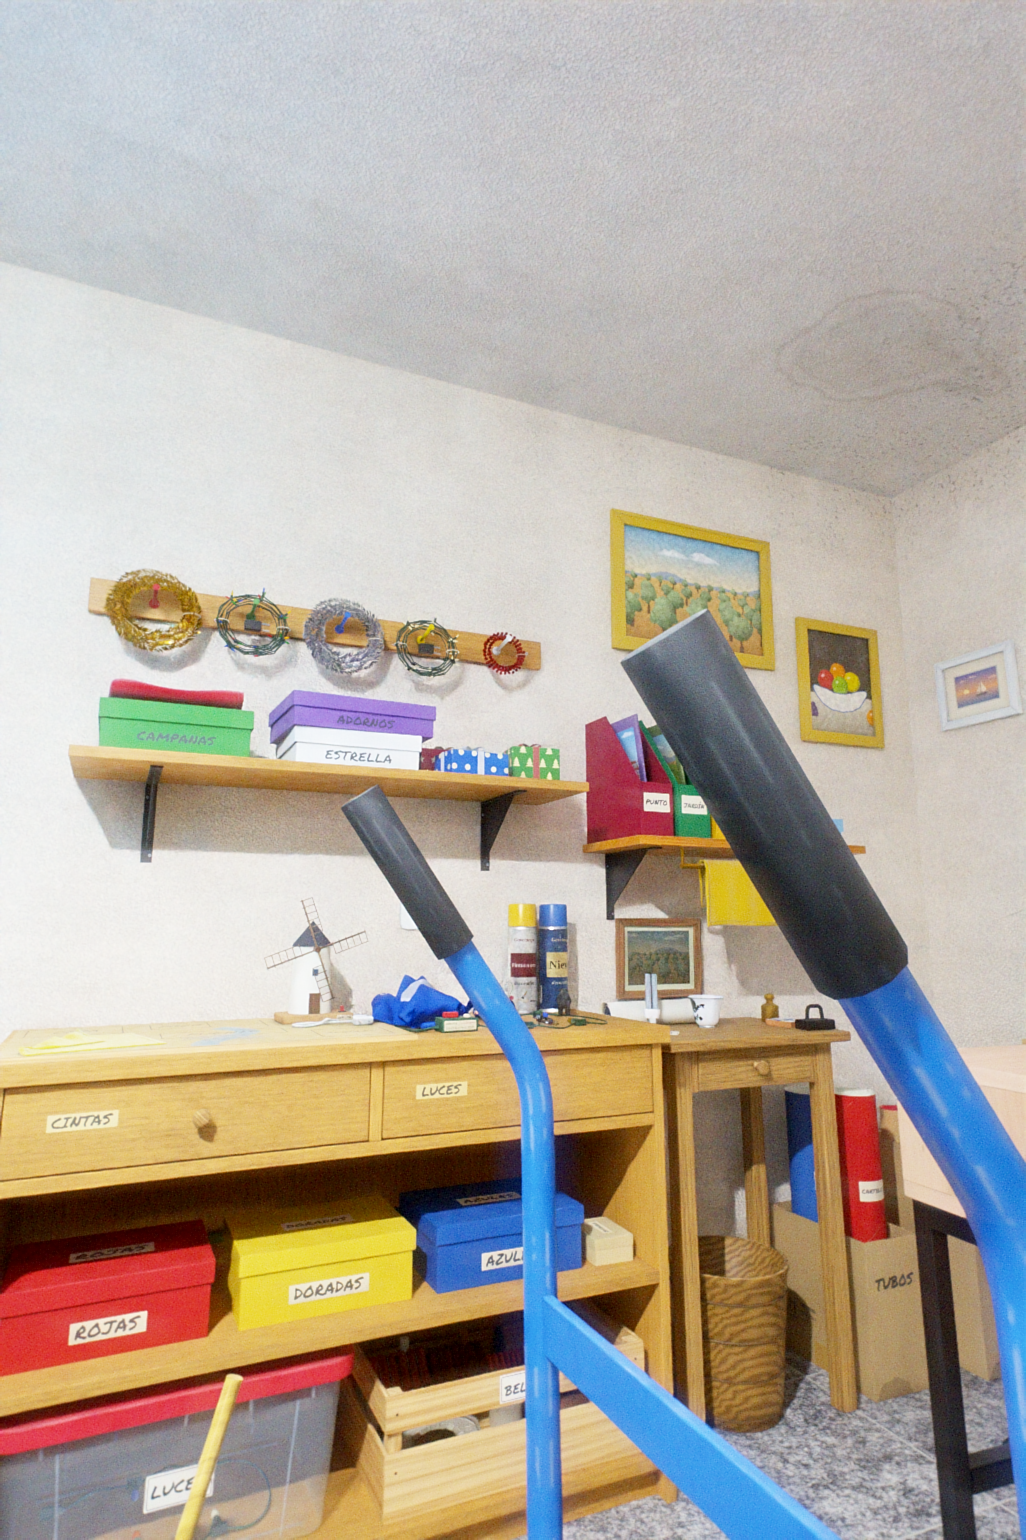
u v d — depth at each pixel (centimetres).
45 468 179.0
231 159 158.0
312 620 188.3
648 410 233.2
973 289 190.4
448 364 214.1
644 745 209.8
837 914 27.3
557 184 163.0
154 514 186.3
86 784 172.5
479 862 203.5
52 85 144.9
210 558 189.6
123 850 173.2
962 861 248.8
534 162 158.4
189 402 193.4
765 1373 175.9
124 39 137.5
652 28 135.5
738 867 202.7
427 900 61.2
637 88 144.9
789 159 158.2
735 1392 174.9
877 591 272.2
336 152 156.5
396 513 209.4
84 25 135.5
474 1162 189.5
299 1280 141.2
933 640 263.2
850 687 259.3
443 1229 151.2
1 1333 124.7
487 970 62.8
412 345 207.2
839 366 215.6
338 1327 137.5
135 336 191.0
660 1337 158.1
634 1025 168.0
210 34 136.6
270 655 191.4
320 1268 142.7
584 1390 54.7
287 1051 138.3
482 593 215.4
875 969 27.5
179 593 177.7
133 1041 138.5
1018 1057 89.6
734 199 166.5
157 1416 125.8
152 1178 129.3
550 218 170.6
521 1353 164.8
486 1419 163.7
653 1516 150.2
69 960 166.4
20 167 160.2
